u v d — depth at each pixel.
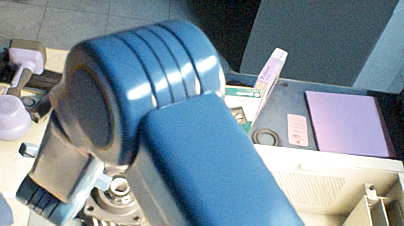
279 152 1.069
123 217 1.073
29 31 2.540
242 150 0.374
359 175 1.098
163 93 0.372
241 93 1.197
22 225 1.078
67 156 0.524
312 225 1.192
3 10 2.600
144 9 2.787
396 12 1.801
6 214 1.037
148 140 0.358
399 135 1.418
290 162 1.065
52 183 0.584
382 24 1.842
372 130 1.396
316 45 2.117
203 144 0.365
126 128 0.362
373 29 1.879
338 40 2.020
